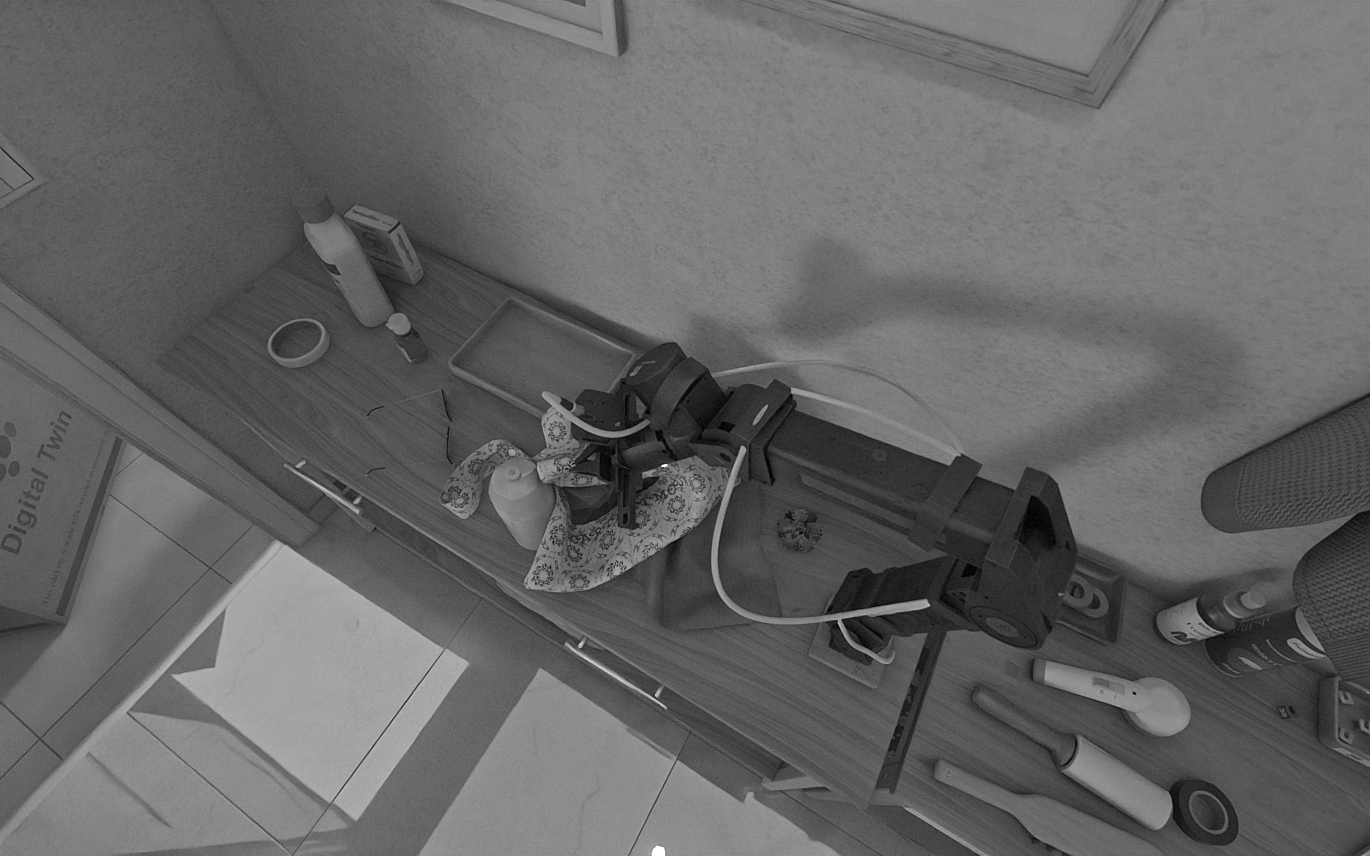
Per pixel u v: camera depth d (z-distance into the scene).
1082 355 0.656
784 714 0.780
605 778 1.418
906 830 1.160
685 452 0.638
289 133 1.172
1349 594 0.535
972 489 0.470
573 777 1.418
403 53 0.843
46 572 1.542
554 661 1.549
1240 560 0.759
